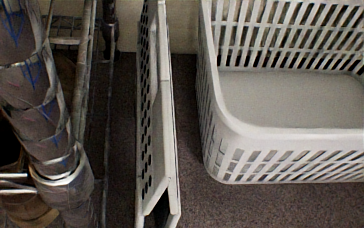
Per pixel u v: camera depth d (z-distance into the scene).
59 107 0.144
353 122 0.720
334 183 0.642
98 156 0.612
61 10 0.645
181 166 0.621
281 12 0.685
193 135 0.659
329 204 0.618
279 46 0.770
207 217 0.578
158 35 0.344
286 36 0.744
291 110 0.717
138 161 0.388
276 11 0.642
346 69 0.779
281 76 0.764
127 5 0.645
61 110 0.147
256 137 0.389
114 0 0.606
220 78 0.739
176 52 0.764
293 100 0.732
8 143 0.417
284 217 0.595
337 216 0.608
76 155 0.188
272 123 0.693
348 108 0.739
